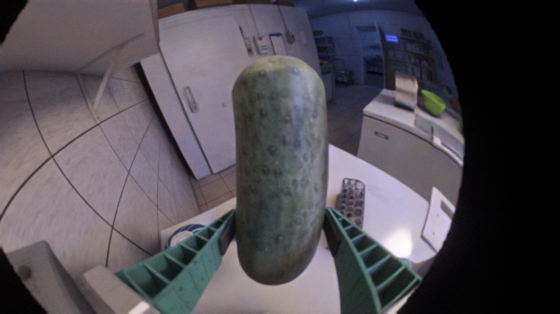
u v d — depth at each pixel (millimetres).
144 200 471
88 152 272
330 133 1823
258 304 152
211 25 1222
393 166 445
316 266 177
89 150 279
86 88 317
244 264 62
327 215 63
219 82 1503
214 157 1823
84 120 289
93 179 255
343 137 1636
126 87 808
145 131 910
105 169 323
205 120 1611
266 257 55
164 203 650
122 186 373
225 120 1693
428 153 186
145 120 1029
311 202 53
